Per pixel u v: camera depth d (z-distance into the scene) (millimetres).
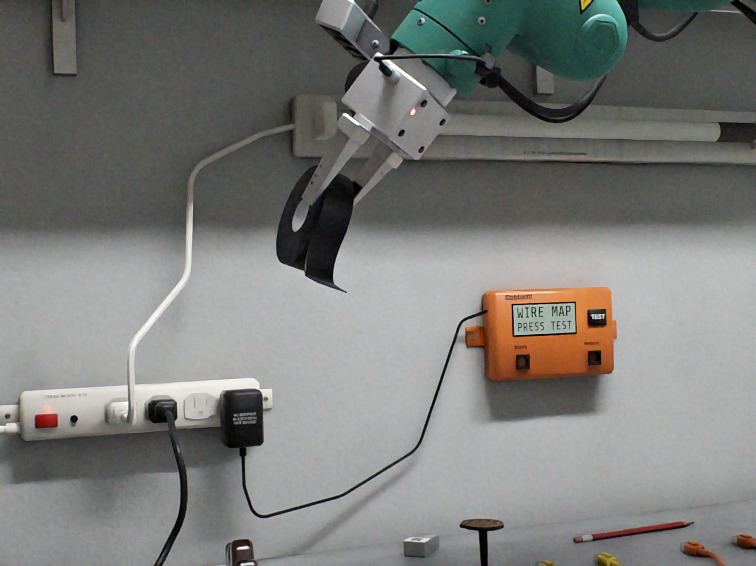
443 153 1223
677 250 1369
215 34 1163
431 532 1240
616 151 1305
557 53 798
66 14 1097
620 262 1339
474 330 1262
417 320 1240
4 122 1085
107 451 1113
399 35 781
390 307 1228
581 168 1322
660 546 1157
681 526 1246
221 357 1158
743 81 1412
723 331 1392
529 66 1299
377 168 841
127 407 1060
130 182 1128
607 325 1291
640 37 1357
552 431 1299
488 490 1267
